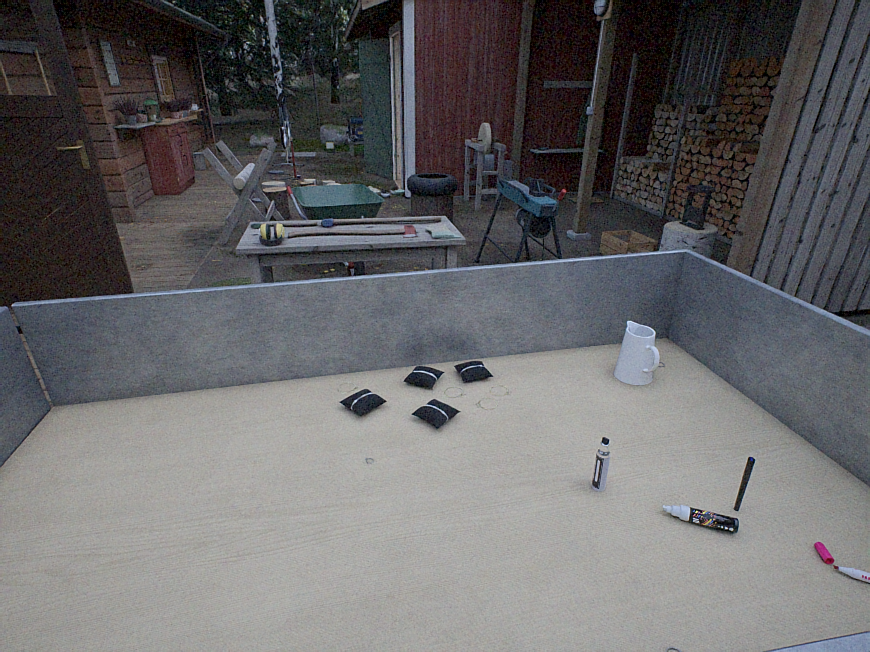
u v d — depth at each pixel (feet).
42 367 4.874
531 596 3.108
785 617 2.982
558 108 22.350
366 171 29.412
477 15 20.210
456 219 19.424
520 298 5.510
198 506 3.823
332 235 9.253
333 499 3.851
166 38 26.551
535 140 22.703
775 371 4.613
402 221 9.995
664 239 13.322
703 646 2.835
